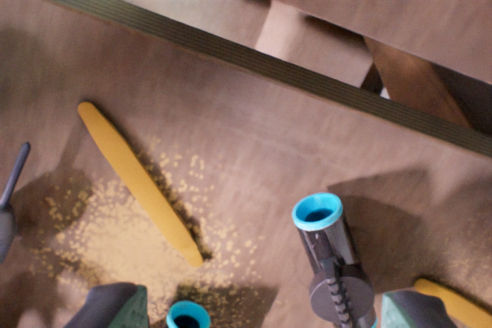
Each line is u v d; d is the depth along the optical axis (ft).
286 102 1.044
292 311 1.306
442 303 0.436
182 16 3.109
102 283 1.270
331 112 1.052
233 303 1.296
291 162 1.107
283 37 3.159
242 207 1.163
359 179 1.124
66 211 1.175
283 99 1.041
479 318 1.289
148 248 1.218
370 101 1.110
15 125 1.077
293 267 1.240
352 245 1.104
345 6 0.788
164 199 1.139
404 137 1.076
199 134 1.080
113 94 1.041
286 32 3.144
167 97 1.043
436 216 1.166
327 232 1.053
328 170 1.115
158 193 1.132
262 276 1.254
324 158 1.102
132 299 0.432
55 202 1.164
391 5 0.787
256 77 1.020
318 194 1.114
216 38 1.085
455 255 1.216
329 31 3.137
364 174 1.118
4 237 1.105
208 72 1.017
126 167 1.103
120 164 1.099
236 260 1.233
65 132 1.082
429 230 1.184
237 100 1.043
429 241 1.198
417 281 1.237
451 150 1.088
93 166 1.119
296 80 1.060
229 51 1.056
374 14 0.793
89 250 1.223
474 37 0.807
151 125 1.072
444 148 1.086
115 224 1.190
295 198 1.149
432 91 1.926
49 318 1.329
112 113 1.061
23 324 1.341
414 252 1.214
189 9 3.089
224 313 1.312
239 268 1.244
